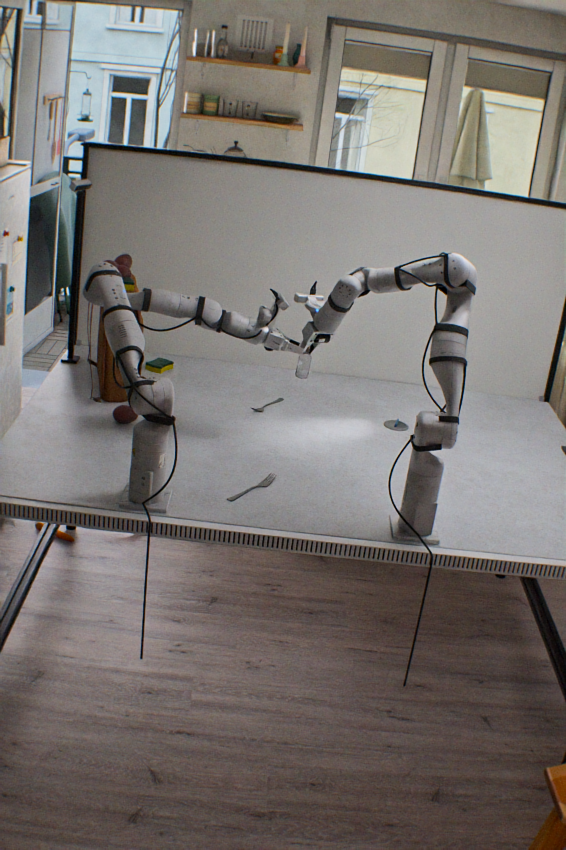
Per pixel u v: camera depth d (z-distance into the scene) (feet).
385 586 12.550
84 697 9.666
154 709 9.656
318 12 14.927
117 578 11.889
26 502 8.065
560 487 9.775
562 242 11.529
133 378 7.912
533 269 11.661
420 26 15.013
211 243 11.563
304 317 11.911
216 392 11.058
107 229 11.495
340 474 9.405
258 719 9.735
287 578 12.436
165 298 8.836
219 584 12.087
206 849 7.966
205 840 8.064
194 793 8.600
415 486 8.184
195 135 15.678
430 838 8.400
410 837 8.389
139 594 11.624
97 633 10.749
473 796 8.989
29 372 18.094
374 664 10.896
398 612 11.996
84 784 8.492
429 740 9.731
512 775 9.330
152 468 8.112
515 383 12.222
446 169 16.231
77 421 9.781
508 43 15.151
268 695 10.130
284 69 14.665
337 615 11.767
